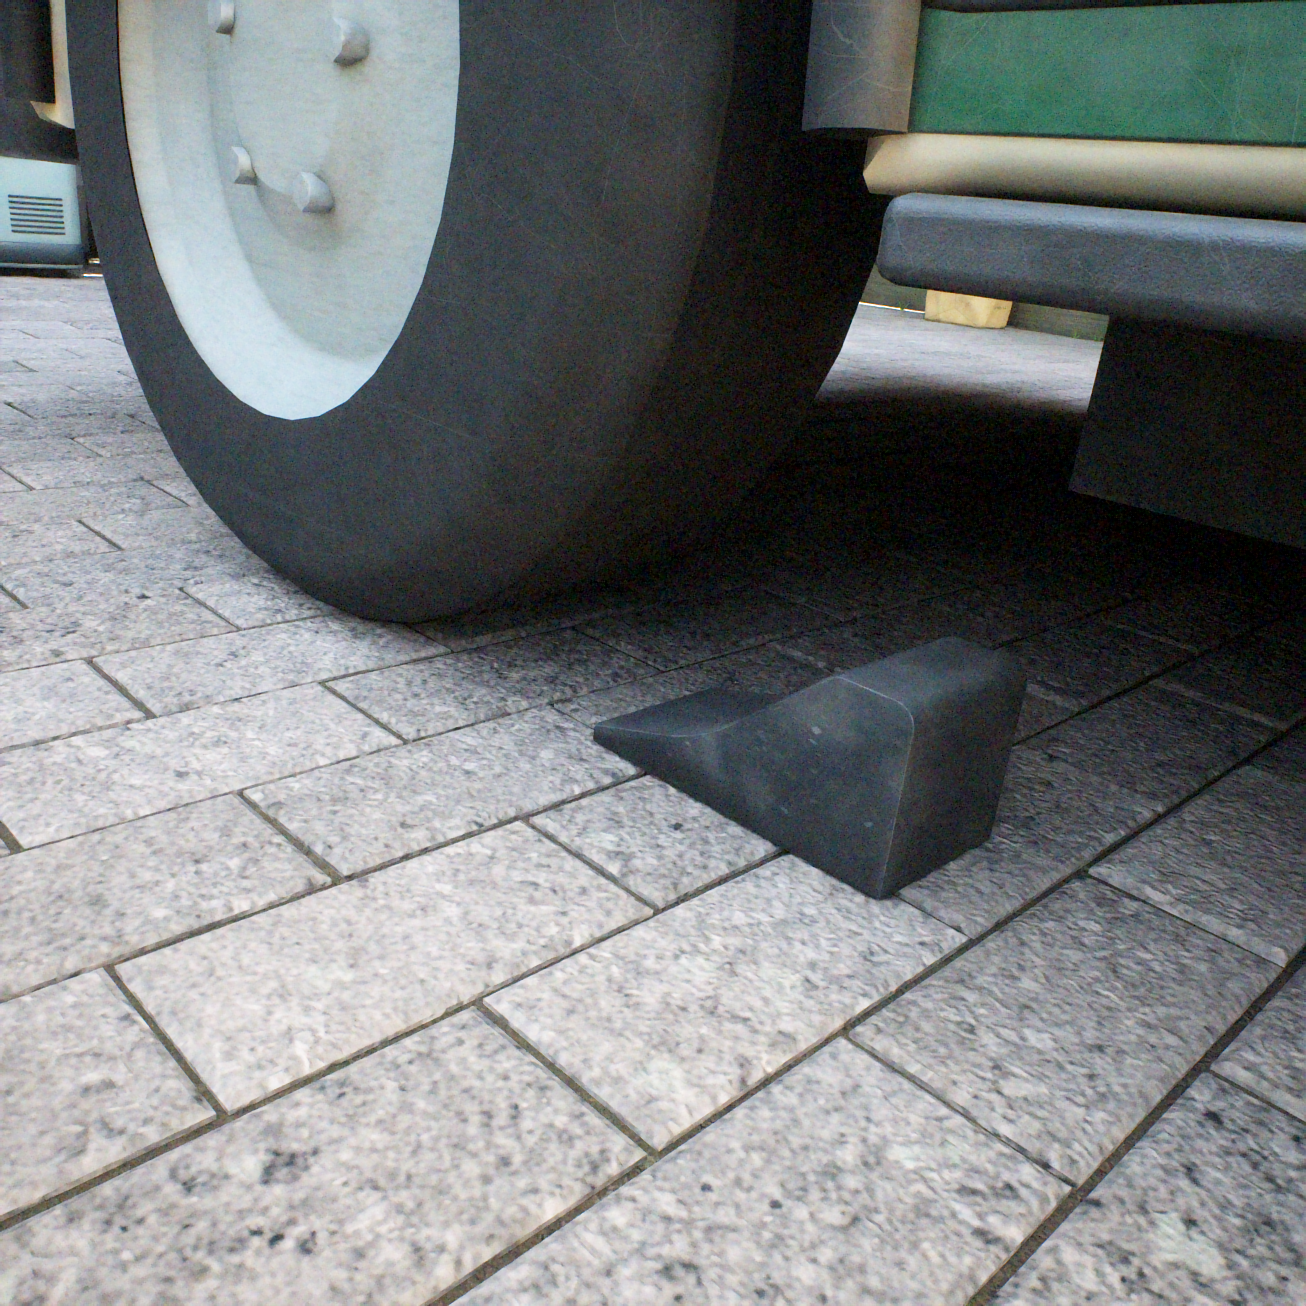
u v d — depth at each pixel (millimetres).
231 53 719
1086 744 721
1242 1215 375
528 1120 384
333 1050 406
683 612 880
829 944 493
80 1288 312
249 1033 409
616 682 746
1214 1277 351
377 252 686
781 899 522
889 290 4448
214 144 824
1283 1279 353
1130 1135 411
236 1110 381
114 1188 343
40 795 545
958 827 555
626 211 500
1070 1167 388
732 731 569
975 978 482
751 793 568
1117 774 685
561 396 551
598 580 740
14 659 682
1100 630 937
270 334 807
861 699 507
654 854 548
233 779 577
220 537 951
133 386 1508
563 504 596
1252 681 857
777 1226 354
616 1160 372
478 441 588
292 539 755
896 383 2315
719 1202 360
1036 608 978
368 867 519
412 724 655
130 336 879
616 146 489
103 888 480
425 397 614
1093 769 688
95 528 941
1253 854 605
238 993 428
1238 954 518
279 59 681
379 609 738
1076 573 1098
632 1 468
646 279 515
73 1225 330
